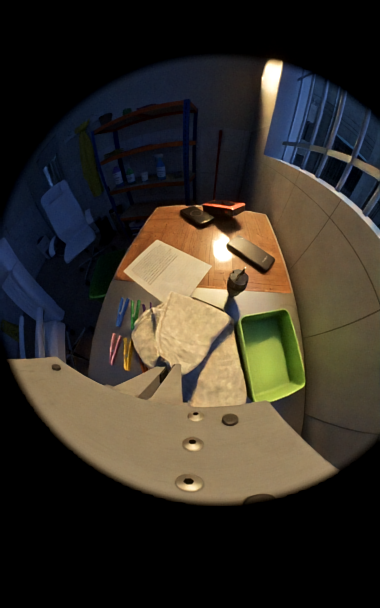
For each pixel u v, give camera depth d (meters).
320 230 0.220
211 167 0.998
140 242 0.364
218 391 0.156
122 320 0.234
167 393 0.058
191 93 0.285
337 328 0.161
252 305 0.289
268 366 0.215
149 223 0.421
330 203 0.176
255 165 0.658
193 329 0.208
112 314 0.238
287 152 0.457
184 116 0.384
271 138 0.403
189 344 0.185
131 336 0.204
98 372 0.158
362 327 0.110
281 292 0.313
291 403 0.168
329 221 0.189
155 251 0.347
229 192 1.245
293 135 0.351
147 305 0.263
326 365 0.160
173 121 0.535
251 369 0.211
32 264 0.748
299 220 0.296
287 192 0.340
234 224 0.449
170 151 0.813
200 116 0.522
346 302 0.152
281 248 0.405
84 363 0.645
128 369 0.177
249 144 0.764
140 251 0.344
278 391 0.173
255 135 0.576
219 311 0.234
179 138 0.705
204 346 0.186
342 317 0.155
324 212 0.199
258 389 0.189
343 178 0.173
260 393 0.183
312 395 0.159
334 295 0.182
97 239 1.513
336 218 0.169
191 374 0.173
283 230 0.389
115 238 1.535
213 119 0.556
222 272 0.329
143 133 0.574
